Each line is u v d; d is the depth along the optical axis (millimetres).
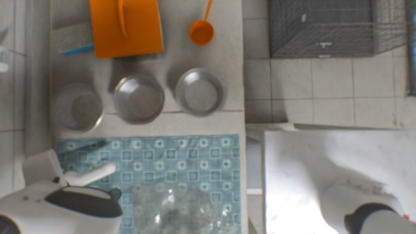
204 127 628
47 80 615
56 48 589
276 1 1551
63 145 621
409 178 634
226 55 636
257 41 1552
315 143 635
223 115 630
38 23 584
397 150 637
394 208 536
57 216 271
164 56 623
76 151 621
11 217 237
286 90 1542
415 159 636
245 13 1558
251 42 1551
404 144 637
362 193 565
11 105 517
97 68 630
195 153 624
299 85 1544
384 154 636
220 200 620
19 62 543
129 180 619
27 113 553
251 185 1268
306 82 1546
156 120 627
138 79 586
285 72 1546
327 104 1542
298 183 630
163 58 622
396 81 1553
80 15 635
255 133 738
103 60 631
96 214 293
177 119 628
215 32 638
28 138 551
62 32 590
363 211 504
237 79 634
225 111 631
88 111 624
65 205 287
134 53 506
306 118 1537
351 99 1545
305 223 626
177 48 635
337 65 1552
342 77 1550
